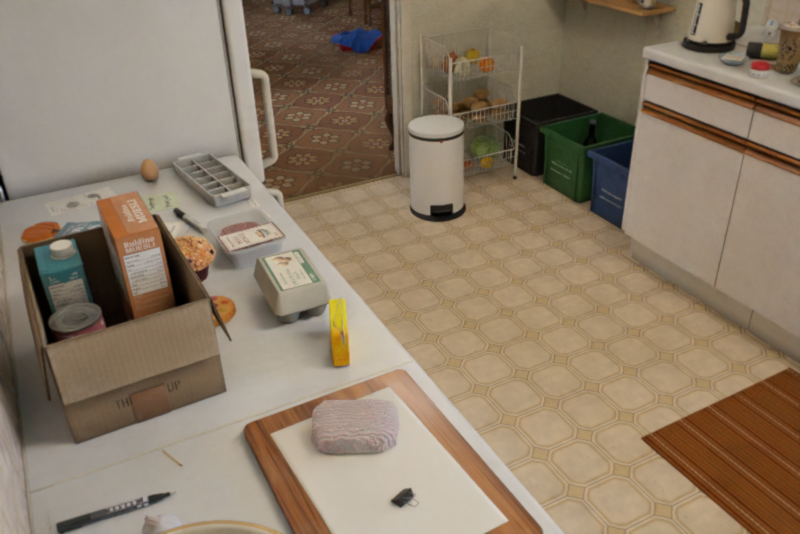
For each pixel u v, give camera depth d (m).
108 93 1.749
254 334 1.258
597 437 2.291
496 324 2.814
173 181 1.808
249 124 1.944
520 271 3.136
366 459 0.985
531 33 3.957
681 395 2.445
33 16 1.608
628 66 3.680
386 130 4.600
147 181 1.801
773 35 2.758
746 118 2.429
